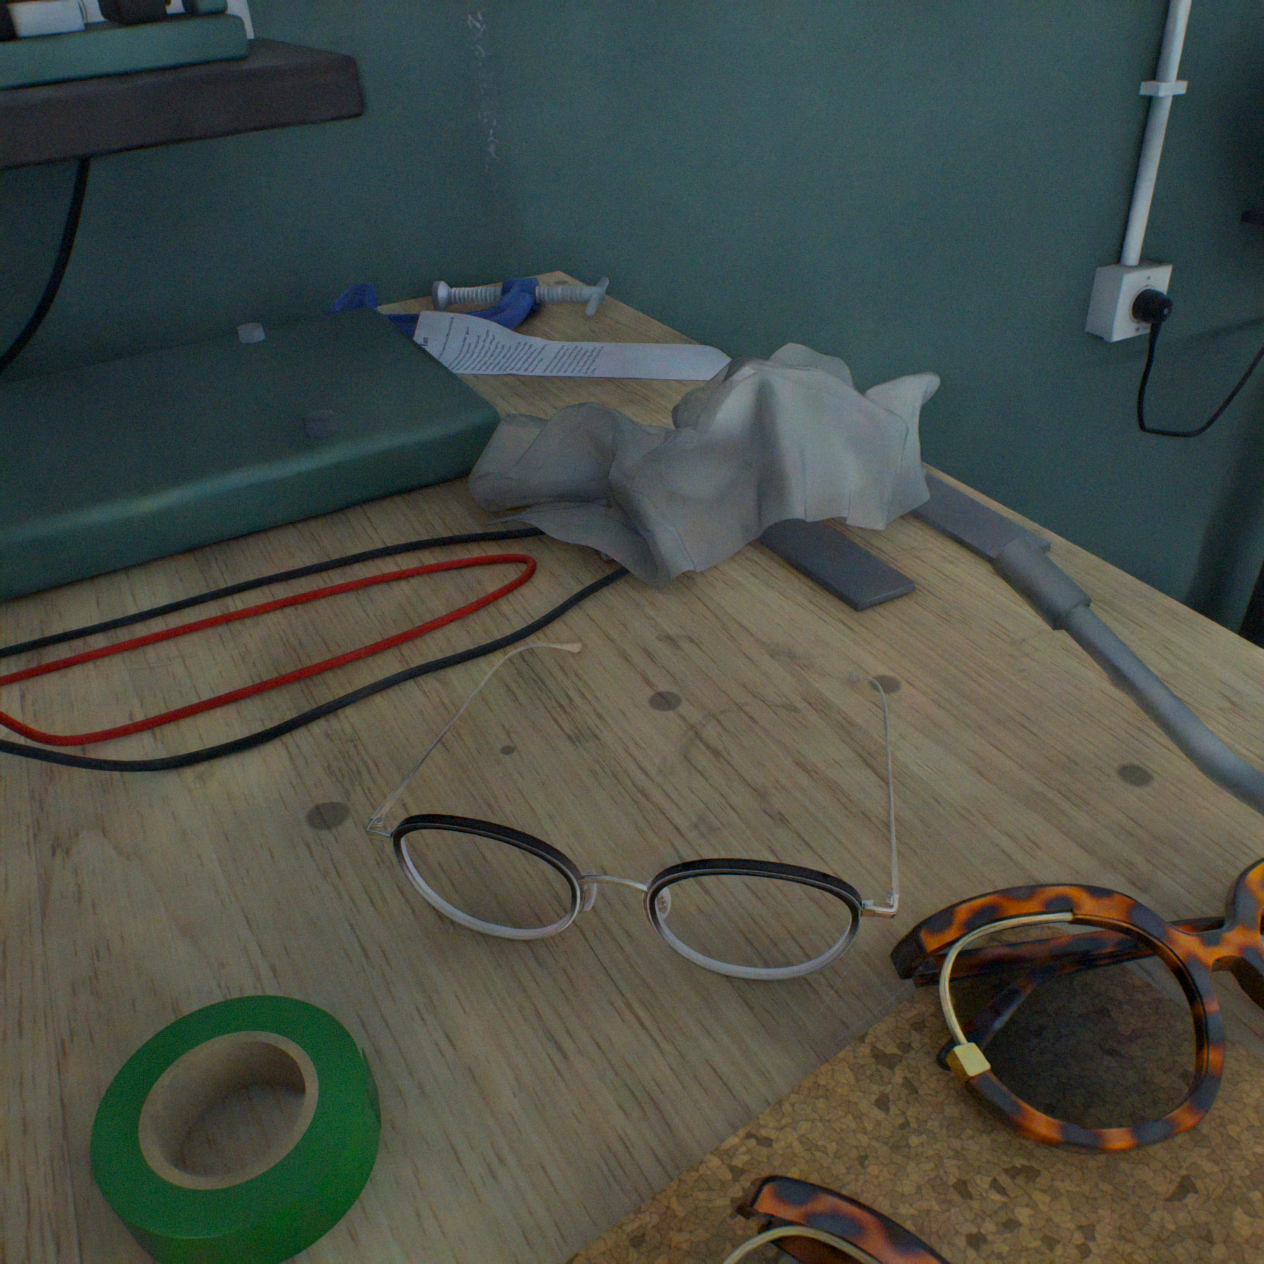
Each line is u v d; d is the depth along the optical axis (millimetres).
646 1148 246
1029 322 1165
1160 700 305
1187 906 295
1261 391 1438
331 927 306
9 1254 230
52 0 464
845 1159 237
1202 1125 237
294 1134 233
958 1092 249
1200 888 300
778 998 279
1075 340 1214
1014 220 1080
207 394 568
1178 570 1571
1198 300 1278
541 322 744
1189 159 1150
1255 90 1142
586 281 902
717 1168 237
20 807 355
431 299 805
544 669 405
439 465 528
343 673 410
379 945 300
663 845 327
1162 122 1074
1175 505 1480
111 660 425
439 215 817
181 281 756
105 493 473
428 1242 230
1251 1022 263
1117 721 362
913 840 322
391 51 740
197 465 492
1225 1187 225
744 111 886
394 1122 255
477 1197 238
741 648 409
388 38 735
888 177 984
